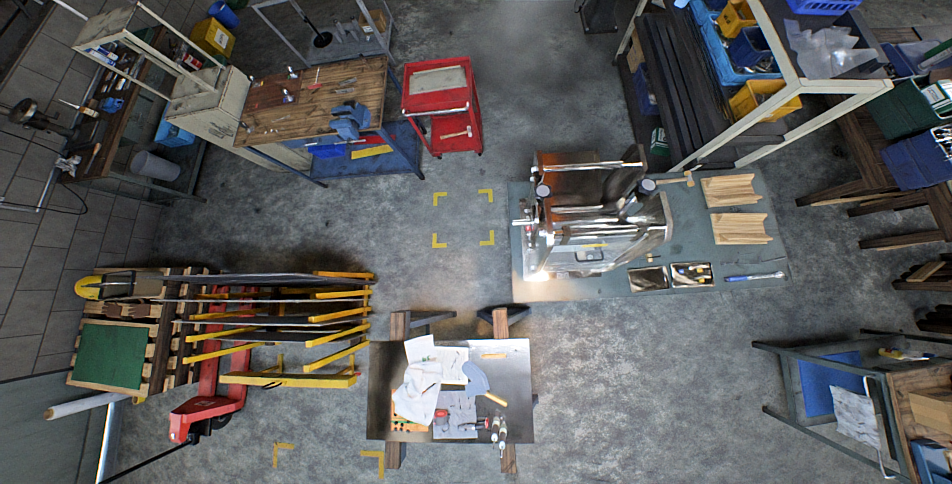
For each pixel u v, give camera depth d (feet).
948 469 2.637
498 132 7.643
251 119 5.086
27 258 5.105
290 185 7.828
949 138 3.599
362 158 7.038
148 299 6.340
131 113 6.005
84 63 6.098
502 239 6.850
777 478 4.951
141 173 6.775
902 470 2.895
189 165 7.688
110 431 6.355
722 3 4.320
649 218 2.365
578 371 5.930
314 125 4.879
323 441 5.974
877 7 7.796
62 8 5.648
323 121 4.882
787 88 2.852
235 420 6.237
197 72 4.887
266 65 9.281
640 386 5.732
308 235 7.355
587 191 3.544
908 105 4.114
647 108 6.575
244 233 7.565
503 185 7.218
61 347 5.510
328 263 7.093
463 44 8.610
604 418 5.637
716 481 5.087
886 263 5.783
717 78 4.298
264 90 5.160
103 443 6.280
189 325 6.256
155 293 5.584
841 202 5.899
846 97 4.898
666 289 4.324
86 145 5.501
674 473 5.221
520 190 4.981
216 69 4.838
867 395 3.259
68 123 5.836
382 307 6.673
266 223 7.578
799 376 4.737
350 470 5.769
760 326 5.783
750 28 3.853
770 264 4.256
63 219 5.733
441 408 4.098
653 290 4.264
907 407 2.947
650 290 4.290
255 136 4.961
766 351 5.636
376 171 6.898
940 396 2.762
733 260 4.334
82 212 6.110
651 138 6.692
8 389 4.937
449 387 4.171
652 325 6.030
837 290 5.776
